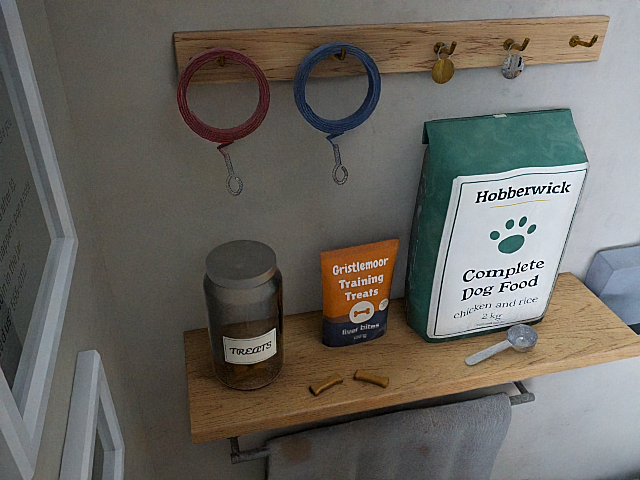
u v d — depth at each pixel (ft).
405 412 3.452
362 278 2.621
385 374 2.646
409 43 2.313
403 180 2.732
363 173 2.653
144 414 3.134
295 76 2.224
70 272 1.542
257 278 2.244
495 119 2.499
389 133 2.574
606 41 2.602
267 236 2.707
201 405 2.473
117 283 2.637
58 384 1.537
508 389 3.877
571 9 2.472
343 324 2.709
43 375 1.190
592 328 2.945
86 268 2.120
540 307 2.871
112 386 2.354
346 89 2.407
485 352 2.734
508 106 2.657
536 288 2.792
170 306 2.784
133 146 2.307
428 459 3.595
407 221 2.872
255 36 2.145
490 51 2.424
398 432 3.379
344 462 3.398
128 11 2.037
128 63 2.131
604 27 2.501
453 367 2.692
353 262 2.585
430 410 3.463
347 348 2.789
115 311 2.684
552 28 2.440
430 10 2.315
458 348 2.802
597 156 2.959
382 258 2.631
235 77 2.209
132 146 2.306
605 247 3.353
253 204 2.594
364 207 2.759
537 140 2.476
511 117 2.518
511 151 2.426
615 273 3.174
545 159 2.430
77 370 1.735
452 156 2.363
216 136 2.202
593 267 3.309
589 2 2.475
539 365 2.717
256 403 2.487
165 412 3.166
